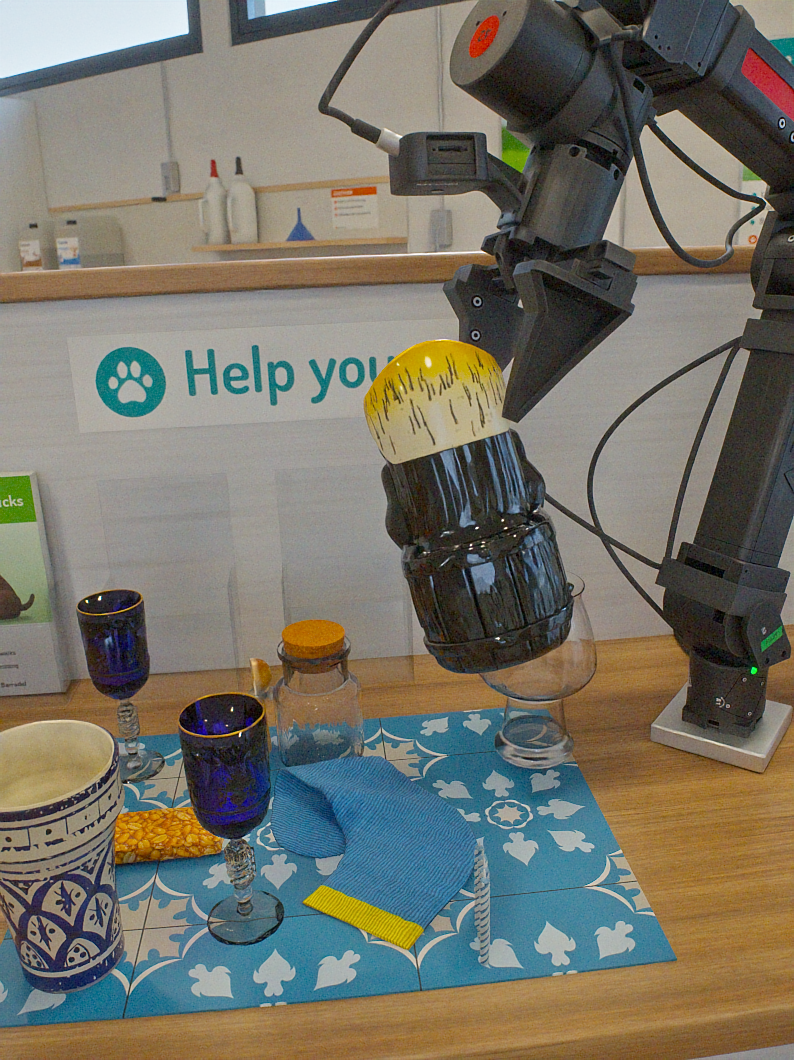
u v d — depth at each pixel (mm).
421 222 3193
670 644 872
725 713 675
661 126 2674
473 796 641
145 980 483
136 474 791
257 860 580
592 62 448
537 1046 439
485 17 451
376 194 3236
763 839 582
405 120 3111
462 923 519
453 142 454
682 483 664
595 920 517
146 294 735
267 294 755
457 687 804
